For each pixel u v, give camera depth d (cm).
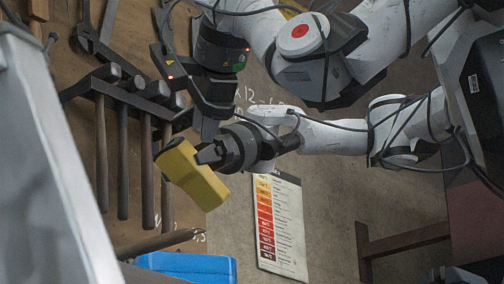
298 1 329.9
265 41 163.3
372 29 153.4
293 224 299.4
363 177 332.9
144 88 248.7
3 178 63.6
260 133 209.0
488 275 296.5
